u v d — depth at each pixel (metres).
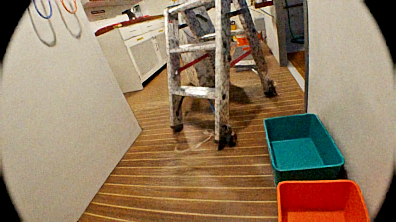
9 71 0.586
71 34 0.891
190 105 1.592
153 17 2.826
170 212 0.746
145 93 2.248
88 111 0.972
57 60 0.810
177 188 0.848
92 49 1.029
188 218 0.702
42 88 0.733
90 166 0.943
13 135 0.595
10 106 0.591
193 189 0.818
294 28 2.791
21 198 0.582
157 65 2.839
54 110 0.783
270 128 0.898
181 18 1.469
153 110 1.720
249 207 0.673
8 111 0.582
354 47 0.447
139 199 0.848
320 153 0.762
